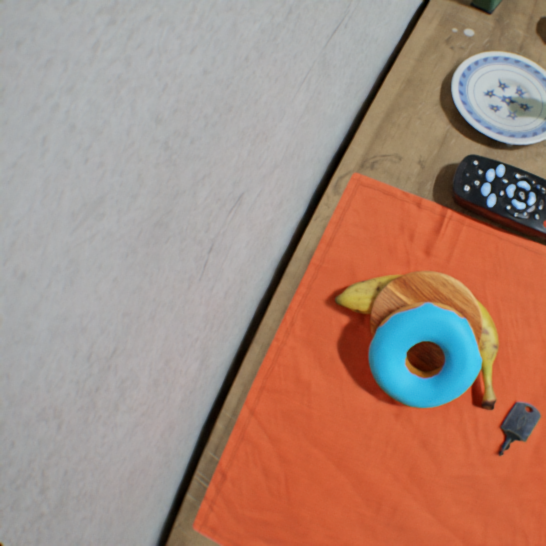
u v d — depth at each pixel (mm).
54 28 120
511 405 391
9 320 138
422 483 363
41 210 147
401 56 554
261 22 266
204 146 263
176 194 251
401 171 488
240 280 393
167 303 279
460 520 347
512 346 415
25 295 147
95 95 158
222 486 354
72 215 168
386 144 501
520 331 420
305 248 453
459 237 458
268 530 339
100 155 176
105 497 238
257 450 371
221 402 439
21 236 138
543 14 599
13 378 143
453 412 390
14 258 137
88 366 205
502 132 490
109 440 237
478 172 454
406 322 355
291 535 338
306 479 362
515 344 415
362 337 418
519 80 528
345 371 405
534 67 530
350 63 460
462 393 363
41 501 163
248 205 357
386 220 465
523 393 396
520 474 364
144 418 282
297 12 306
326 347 413
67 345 183
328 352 411
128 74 174
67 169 157
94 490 223
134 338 248
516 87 530
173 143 230
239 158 314
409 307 369
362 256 449
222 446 372
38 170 139
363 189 478
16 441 145
